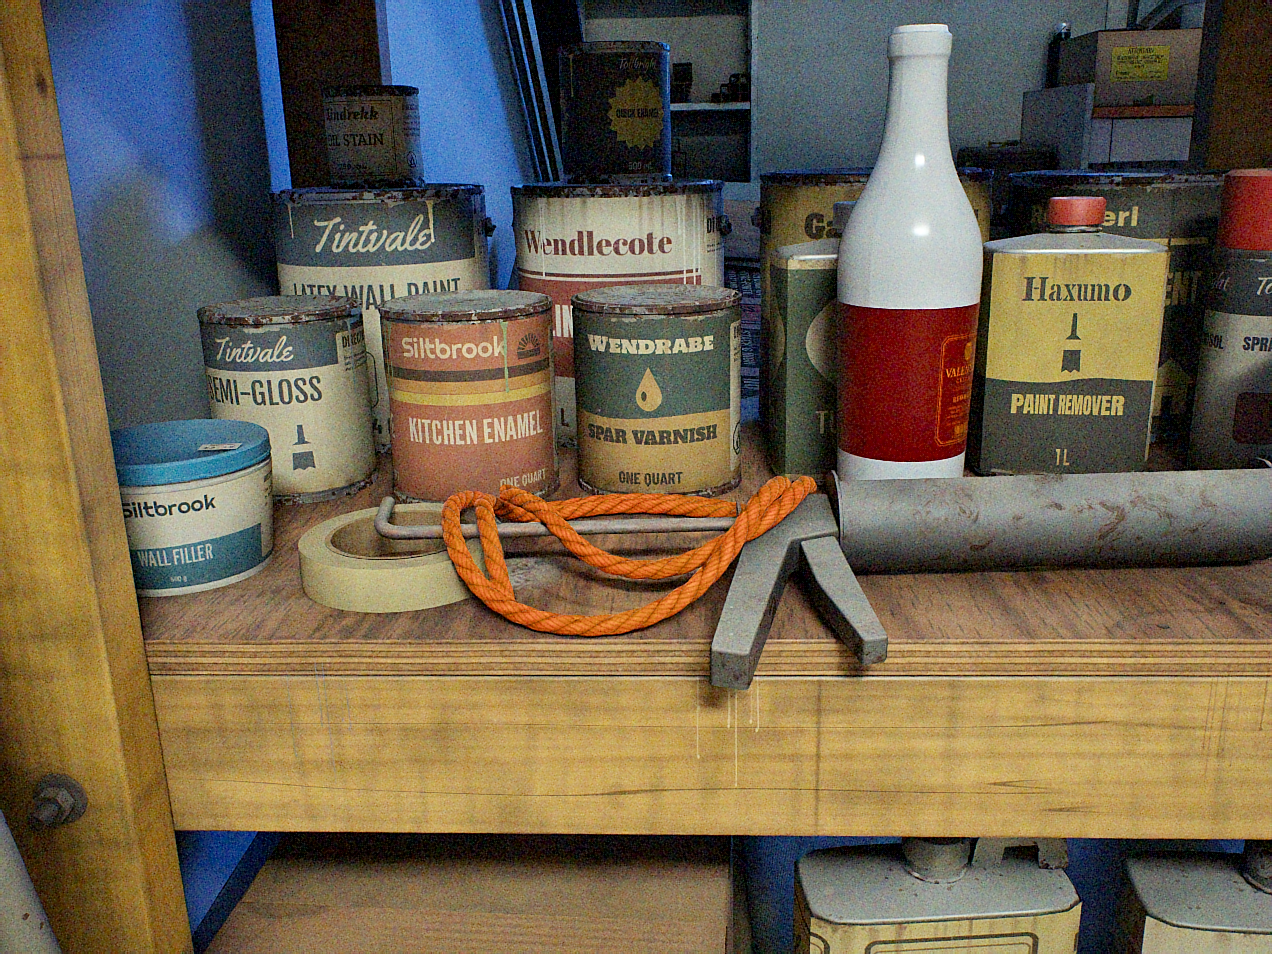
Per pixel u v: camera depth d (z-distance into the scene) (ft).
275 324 2.387
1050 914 2.200
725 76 11.379
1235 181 2.381
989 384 2.502
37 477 1.616
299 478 2.484
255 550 2.082
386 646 1.805
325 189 3.109
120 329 2.453
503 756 1.852
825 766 1.830
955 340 2.100
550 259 2.794
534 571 2.074
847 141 11.547
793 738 1.818
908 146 2.055
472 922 2.450
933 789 1.833
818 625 1.818
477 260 2.941
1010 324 2.448
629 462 2.427
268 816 1.906
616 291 2.614
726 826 1.870
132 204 2.509
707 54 11.328
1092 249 2.376
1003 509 1.922
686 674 1.795
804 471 2.514
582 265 2.756
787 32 11.277
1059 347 2.441
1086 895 3.076
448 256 2.843
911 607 1.879
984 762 1.815
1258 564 2.029
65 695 1.715
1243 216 2.372
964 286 2.076
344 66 3.193
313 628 1.851
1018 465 2.530
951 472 2.192
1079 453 2.497
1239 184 2.372
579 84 2.777
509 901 2.513
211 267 2.913
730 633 1.666
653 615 1.776
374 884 2.581
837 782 1.837
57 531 1.639
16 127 1.486
